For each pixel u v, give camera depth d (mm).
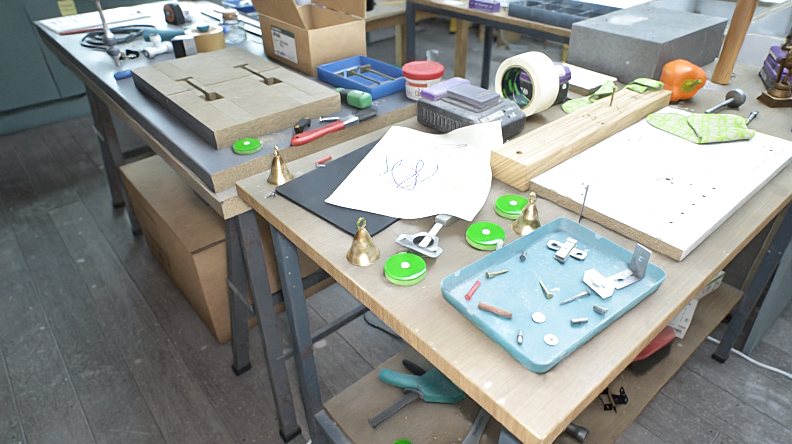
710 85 1099
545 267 605
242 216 1065
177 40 1362
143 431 1350
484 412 1072
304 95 1055
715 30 1156
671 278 589
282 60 1358
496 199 737
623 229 656
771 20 1422
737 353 1530
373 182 772
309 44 1220
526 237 631
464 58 2641
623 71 1109
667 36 1062
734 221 681
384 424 1064
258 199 748
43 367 1532
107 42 1317
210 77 1160
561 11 1649
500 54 4032
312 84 1109
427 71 1096
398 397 1118
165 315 1705
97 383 1480
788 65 963
